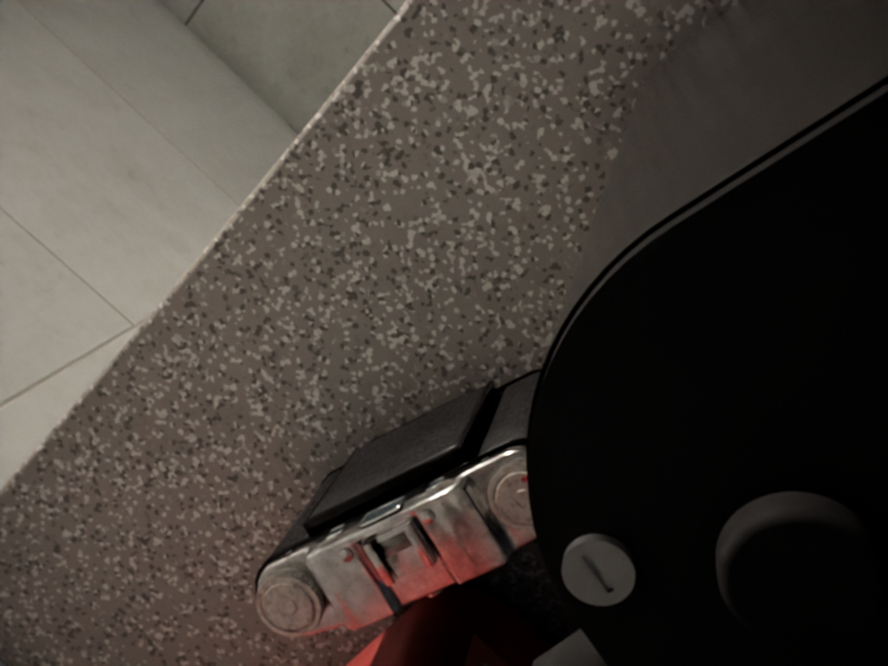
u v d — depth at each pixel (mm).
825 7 159
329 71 1303
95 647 500
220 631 482
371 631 465
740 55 180
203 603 479
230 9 1305
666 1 358
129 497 470
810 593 91
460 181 392
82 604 494
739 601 93
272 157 1216
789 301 88
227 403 444
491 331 408
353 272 413
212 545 469
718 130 117
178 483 462
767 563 91
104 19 1158
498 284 402
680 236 88
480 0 370
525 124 380
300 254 415
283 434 443
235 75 1323
